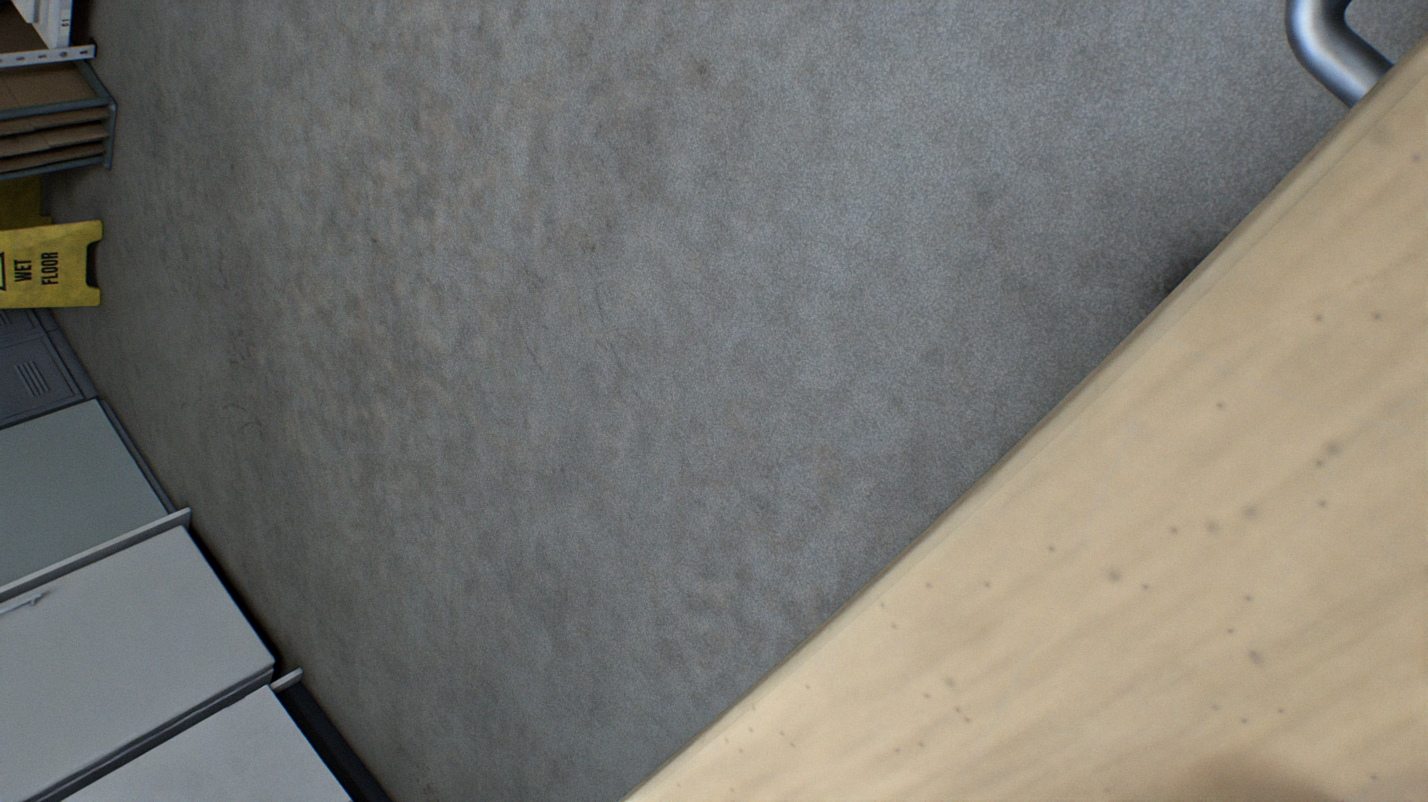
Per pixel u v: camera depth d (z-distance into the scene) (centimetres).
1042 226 94.5
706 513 134.6
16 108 193.2
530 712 178.7
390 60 144.8
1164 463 9.9
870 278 108.1
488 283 146.8
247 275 192.3
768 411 122.6
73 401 266.8
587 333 137.4
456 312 153.7
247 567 240.1
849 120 103.3
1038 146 92.1
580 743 172.1
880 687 13.2
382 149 152.6
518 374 149.2
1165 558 10.2
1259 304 8.8
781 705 14.5
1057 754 11.8
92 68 212.4
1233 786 10.5
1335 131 8.5
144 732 210.1
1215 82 80.3
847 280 109.9
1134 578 10.5
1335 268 8.3
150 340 235.1
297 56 159.3
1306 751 9.8
